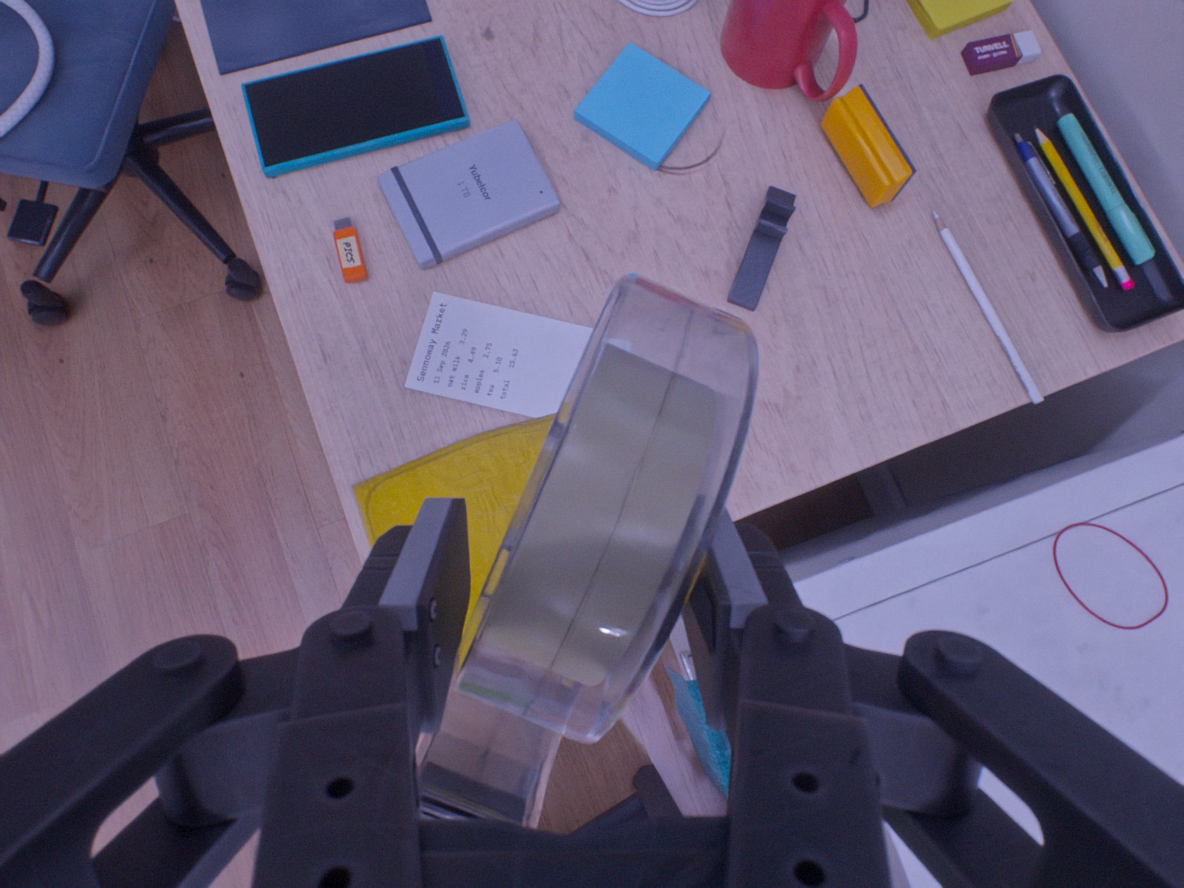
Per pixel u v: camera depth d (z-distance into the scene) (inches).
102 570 47.10
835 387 20.91
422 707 4.03
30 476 48.08
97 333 50.19
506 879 2.39
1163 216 23.50
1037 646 19.52
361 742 2.63
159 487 48.31
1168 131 22.35
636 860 2.47
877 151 20.93
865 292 21.53
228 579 47.33
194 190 52.59
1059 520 20.22
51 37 34.14
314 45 22.25
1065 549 20.08
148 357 50.01
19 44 34.37
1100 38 23.32
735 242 21.67
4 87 33.65
